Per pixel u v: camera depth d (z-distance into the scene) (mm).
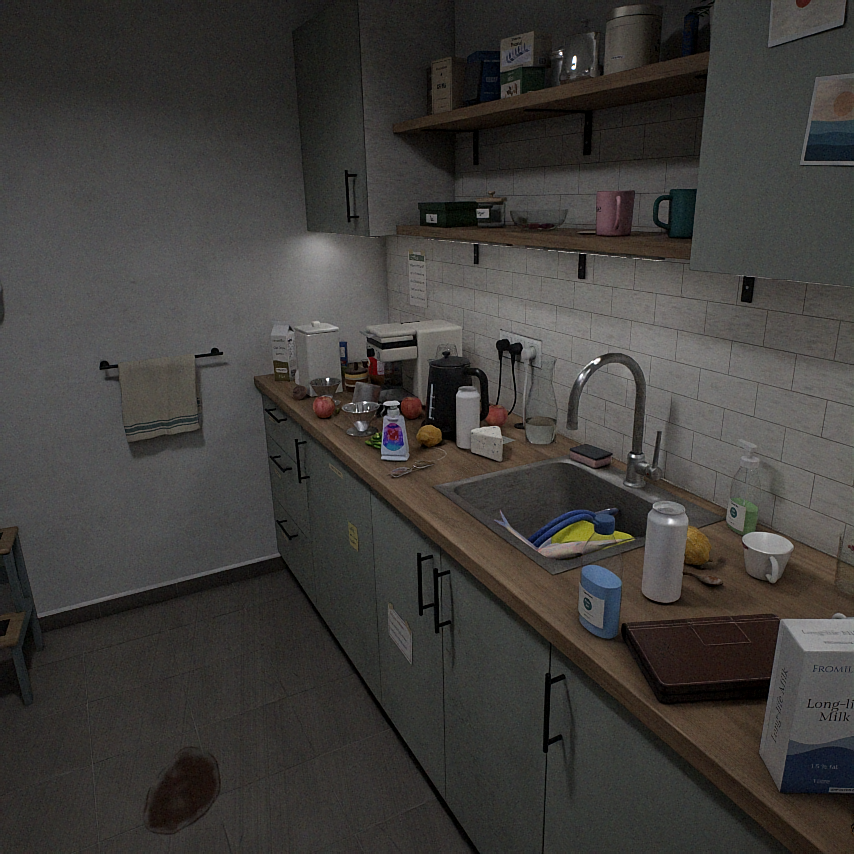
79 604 2750
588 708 1140
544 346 2063
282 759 2069
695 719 945
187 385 2649
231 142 2552
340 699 2309
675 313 1598
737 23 971
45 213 2345
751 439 1472
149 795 1956
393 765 2037
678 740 930
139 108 2388
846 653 761
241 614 2796
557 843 1306
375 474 1802
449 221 2065
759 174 980
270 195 2667
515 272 2131
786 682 807
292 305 2824
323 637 2636
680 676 979
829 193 897
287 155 2656
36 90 2242
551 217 1934
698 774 936
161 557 2857
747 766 866
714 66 1014
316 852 1773
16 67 2202
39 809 1921
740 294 1436
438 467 1837
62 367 2496
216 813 1893
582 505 1809
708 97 1032
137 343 2590
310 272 2821
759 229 994
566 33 1770
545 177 1928
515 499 1808
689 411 1610
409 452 1949
